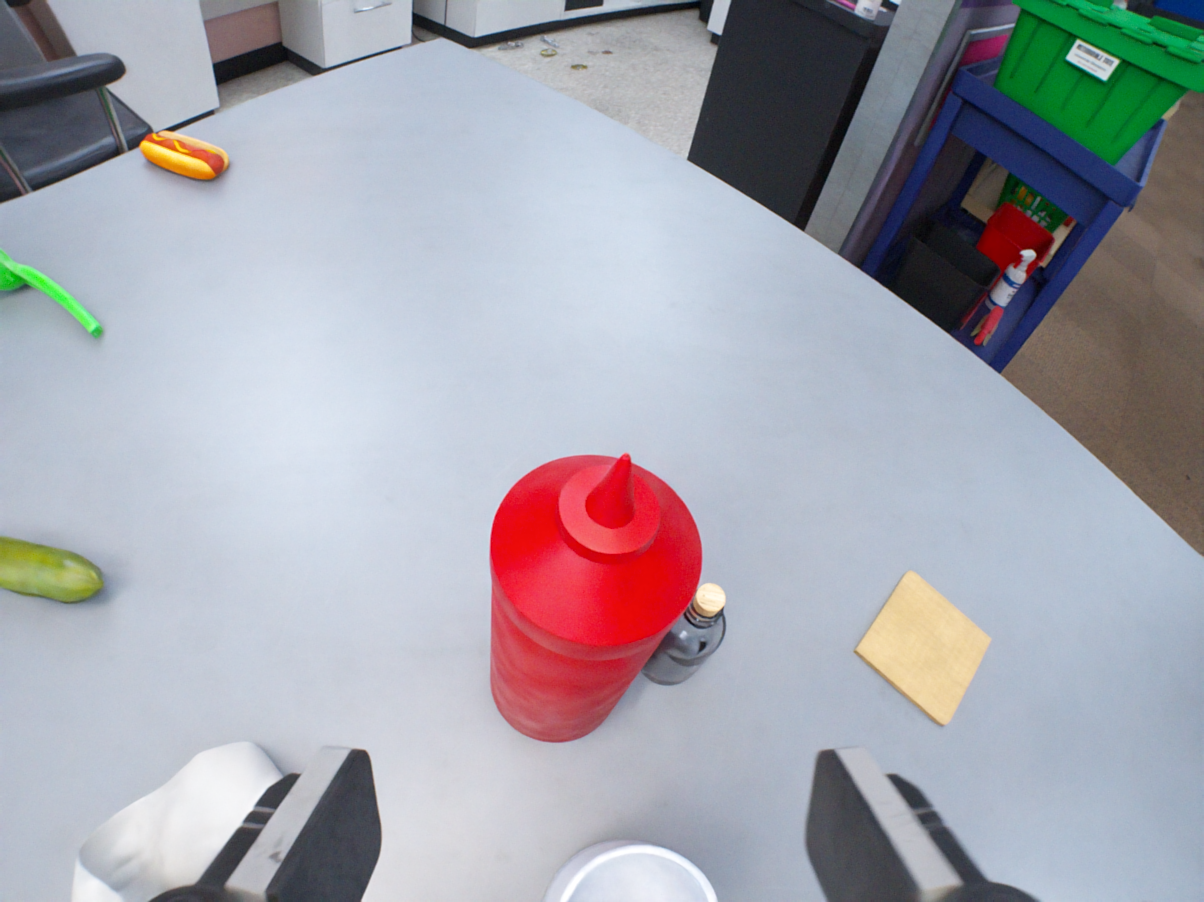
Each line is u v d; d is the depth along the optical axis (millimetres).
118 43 1580
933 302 1618
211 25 2055
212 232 576
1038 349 2038
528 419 505
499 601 243
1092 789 394
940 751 402
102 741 317
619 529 221
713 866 345
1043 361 2004
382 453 467
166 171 629
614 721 388
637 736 384
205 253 558
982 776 394
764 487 504
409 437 479
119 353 478
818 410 560
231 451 446
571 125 775
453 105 770
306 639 383
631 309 592
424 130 725
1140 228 3062
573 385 531
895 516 509
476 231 624
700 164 1830
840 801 86
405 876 316
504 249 614
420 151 696
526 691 298
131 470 422
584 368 543
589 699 290
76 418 436
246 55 2262
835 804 88
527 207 658
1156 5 3031
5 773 295
